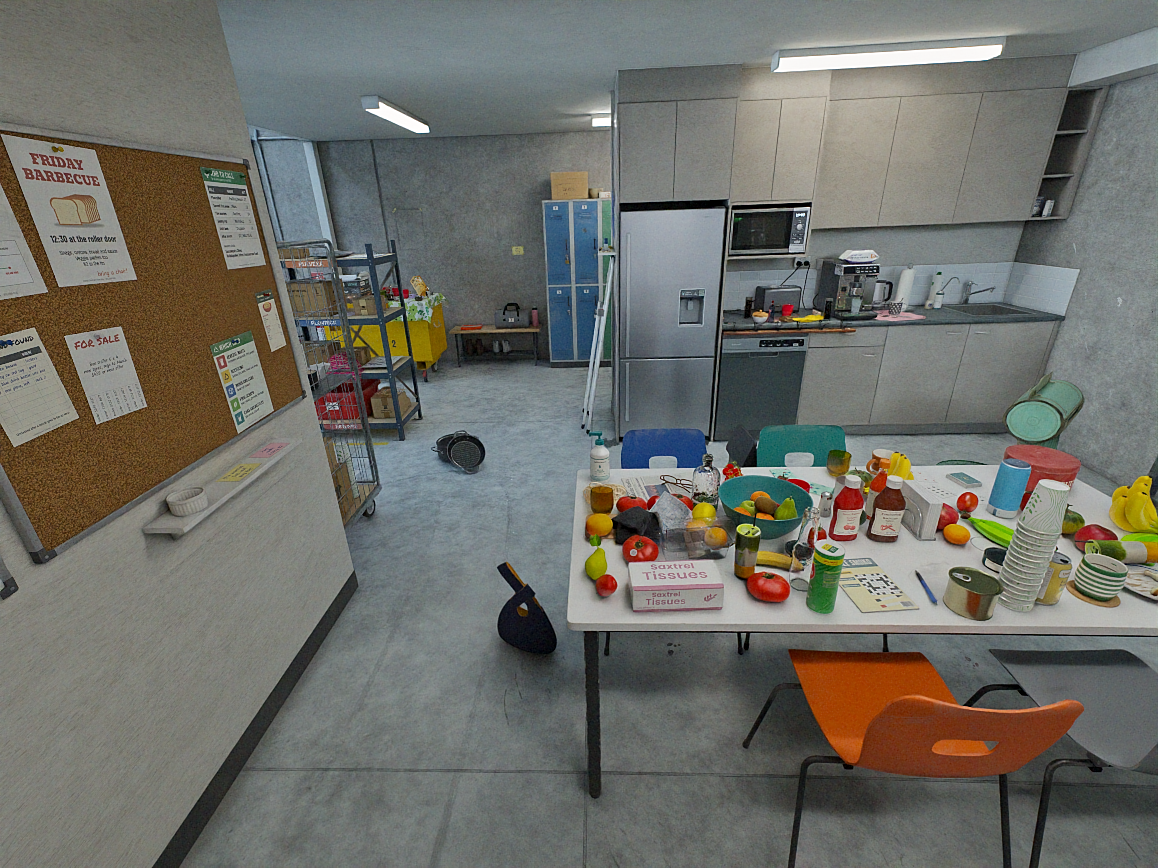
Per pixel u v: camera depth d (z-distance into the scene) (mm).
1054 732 1062
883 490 1549
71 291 1209
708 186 3393
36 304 1135
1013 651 1561
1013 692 1947
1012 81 3350
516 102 4035
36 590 1140
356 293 5403
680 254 3505
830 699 1433
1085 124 3455
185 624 1537
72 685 1214
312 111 4147
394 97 3742
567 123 5067
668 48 2813
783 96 3301
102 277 1282
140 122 1416
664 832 1545
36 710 1139
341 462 2946
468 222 5982
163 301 1459
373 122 4693
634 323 3698
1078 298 3556
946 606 1328
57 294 1178
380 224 6026
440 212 5952
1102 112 3388
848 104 3413
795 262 4112
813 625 1289
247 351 1797
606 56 2916
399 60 2867
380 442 4281
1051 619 1282
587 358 6082
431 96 3744
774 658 2118
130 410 1350
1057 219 3710
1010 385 3872
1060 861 1458
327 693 2032
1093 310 3452
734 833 1537
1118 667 1501
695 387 3863
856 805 1599
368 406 4380
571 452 3986
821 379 3906
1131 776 1663
